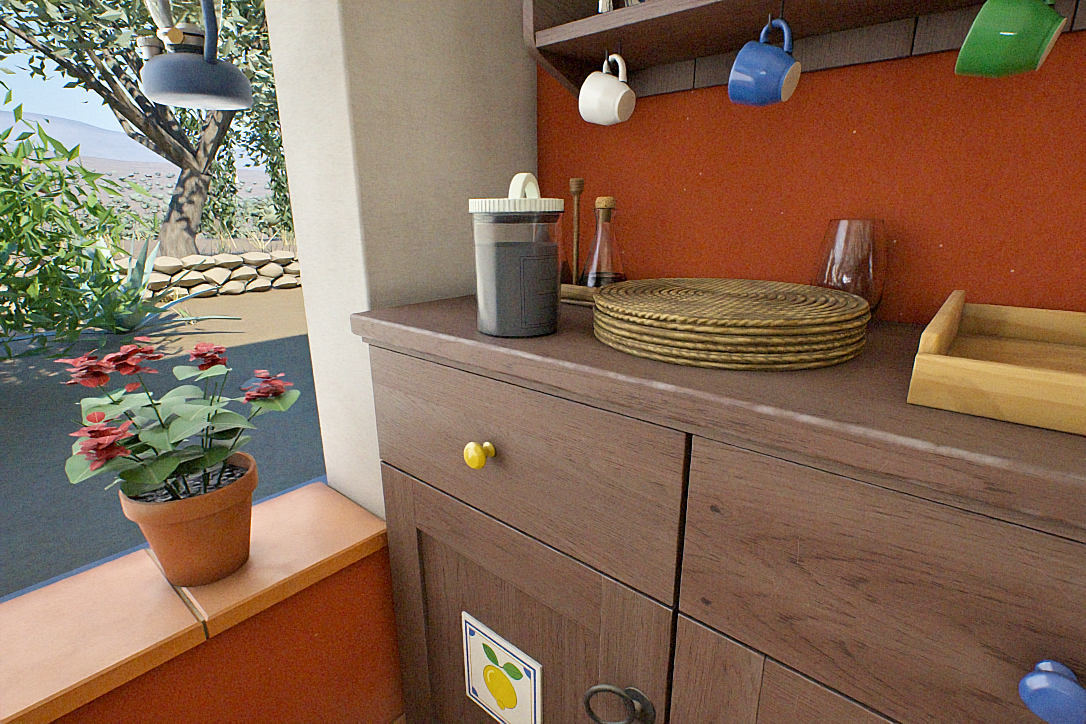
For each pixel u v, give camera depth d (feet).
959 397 1.303
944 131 2.145
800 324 1.614
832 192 2.445
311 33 2.566
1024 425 1.240
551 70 2.617
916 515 1.236
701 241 2.896
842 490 1.331
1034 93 1.958
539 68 3.328
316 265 3.026
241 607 2.494
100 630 2.325
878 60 2.200
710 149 2.758
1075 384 1.166
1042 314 1.903
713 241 2.853
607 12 2.205
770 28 1.885
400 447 2.656
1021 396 1.229
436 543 2.683
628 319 1.819
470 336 2.126
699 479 1.589
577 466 1.901
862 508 1.310
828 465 1.330
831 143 2.406
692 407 1.497
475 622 2.582
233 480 2.713
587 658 2.131
